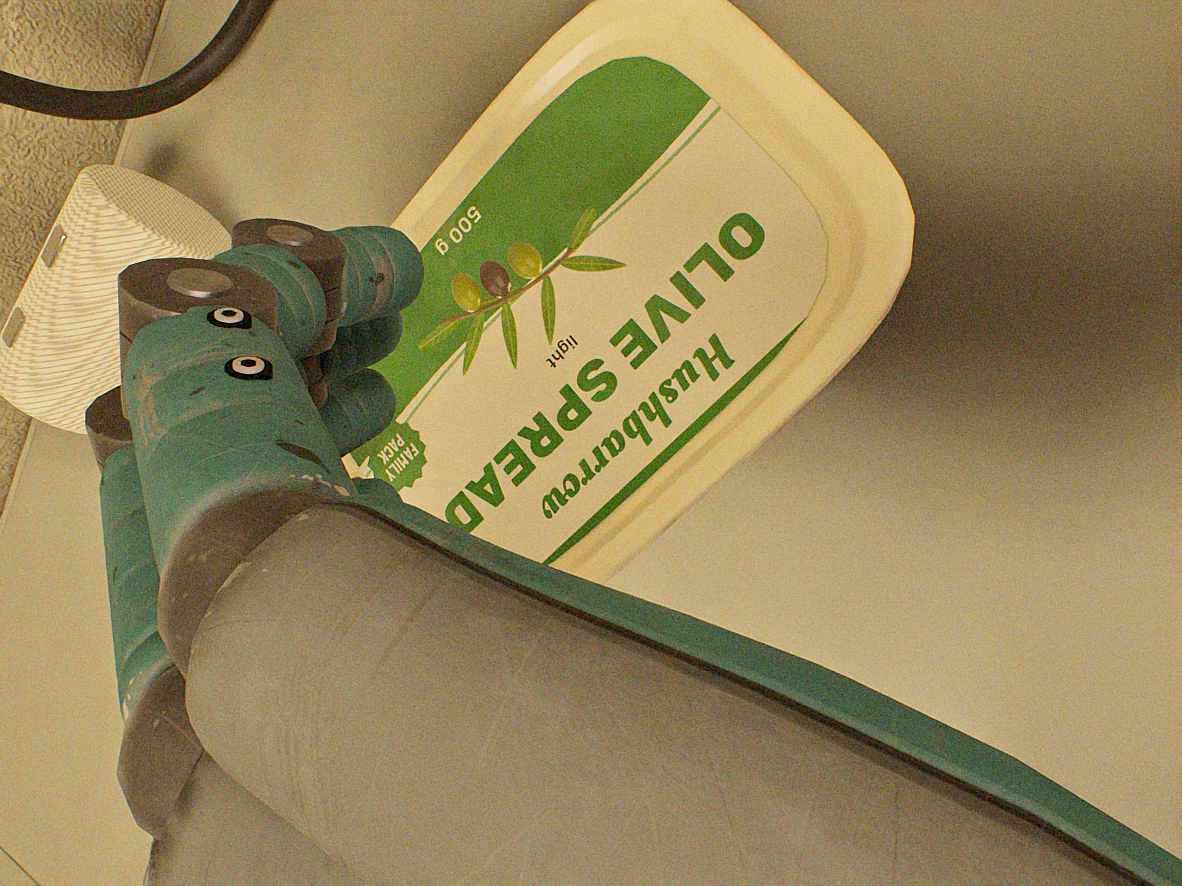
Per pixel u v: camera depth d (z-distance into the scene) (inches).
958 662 7.78
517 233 6.56
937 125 7.59
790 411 5.84
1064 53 7.19
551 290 6.48
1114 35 7.05
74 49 10.32
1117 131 7.09
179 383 2.47
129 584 2.86
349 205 9.95
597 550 6.42
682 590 8.72
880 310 5.58
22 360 9.54
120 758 2.42
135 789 2.36
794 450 8.22
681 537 8.69
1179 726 7.17
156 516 2.19
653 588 8.83
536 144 6.46
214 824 2.11
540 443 6.59
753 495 8.39
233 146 10.54
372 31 9.70
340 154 9.96
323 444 2.44
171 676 2.49
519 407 6.64
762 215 5.86
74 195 9.03
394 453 7.09
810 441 8.16
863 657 8.09
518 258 6.57
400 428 7.06
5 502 12.67
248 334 2.76
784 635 8.36
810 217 5.75
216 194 10.68
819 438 8.12
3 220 10.60
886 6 7.69
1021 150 7.35
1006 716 7.66
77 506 11.93
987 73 7.42
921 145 7.65
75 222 9.00
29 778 12.64
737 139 5.90
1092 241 7.20
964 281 7.58
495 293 6.66
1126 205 7.09
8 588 12.57
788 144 5.78
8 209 10.59
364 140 9.82
